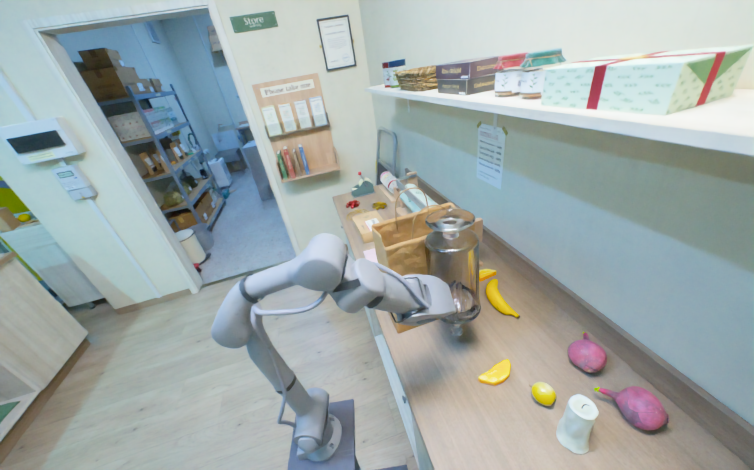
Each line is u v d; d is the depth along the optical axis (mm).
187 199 3310
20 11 1596
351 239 1352
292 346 1959
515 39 763
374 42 1886
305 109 2184
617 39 534
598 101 420
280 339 2029
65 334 2072
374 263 489
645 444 540
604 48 559
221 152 6125
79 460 1532
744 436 488
